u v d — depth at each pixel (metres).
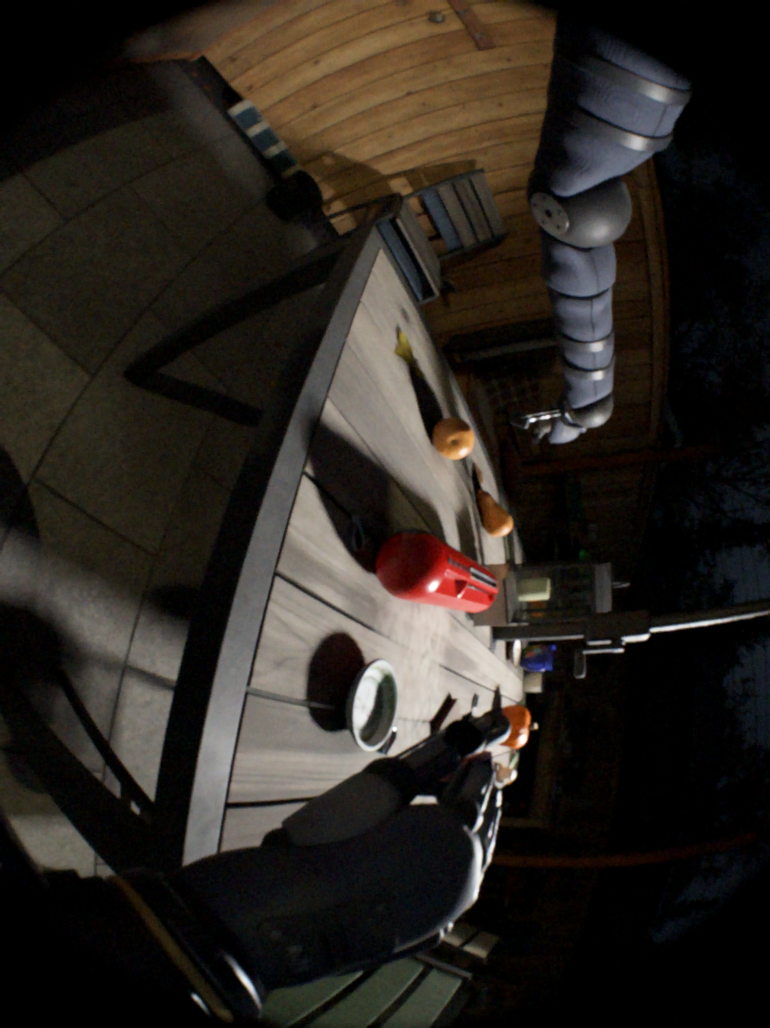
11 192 0.453
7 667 0.535
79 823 0.216
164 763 0.210
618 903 3.563
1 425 0.581
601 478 3.453
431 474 0.629
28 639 0.598
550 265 0.303
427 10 0.636
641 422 2.716
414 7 0.627
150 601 0.916
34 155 0.461
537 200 0.237
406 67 0.972
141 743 0.790
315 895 0.068
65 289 0.693
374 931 0.066
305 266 0.596
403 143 1.376
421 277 1.763
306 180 1.446
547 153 0.184
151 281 0.943
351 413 0.427
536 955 2.986
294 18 0.699
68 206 0.633
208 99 1.011
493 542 1.000
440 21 0.691
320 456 0.368
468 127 1.237
